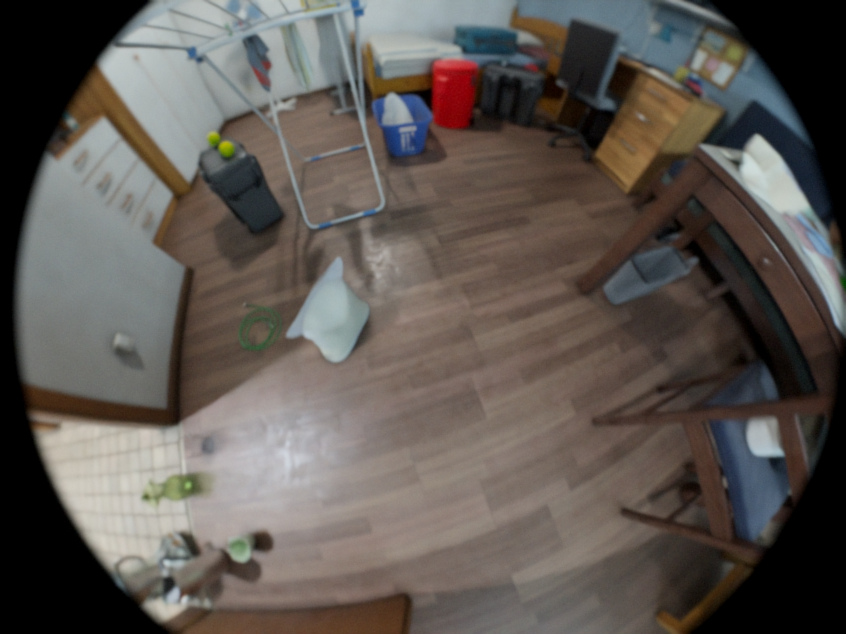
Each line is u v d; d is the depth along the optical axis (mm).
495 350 922
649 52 1022
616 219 1262
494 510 677
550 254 1129
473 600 538
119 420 513
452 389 859
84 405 392
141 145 995
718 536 292
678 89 747
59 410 305
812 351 233
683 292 1040
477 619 504
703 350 892
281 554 589
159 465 675
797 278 252
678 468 678
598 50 889
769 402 239
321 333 725
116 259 631
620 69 1237
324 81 2130
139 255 756
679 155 1103
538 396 842
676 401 799
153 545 513
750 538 225
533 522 651
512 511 672
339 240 1170
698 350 894
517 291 1036
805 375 504
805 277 232
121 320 624
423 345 933
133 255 722
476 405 833
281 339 942
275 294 1037
